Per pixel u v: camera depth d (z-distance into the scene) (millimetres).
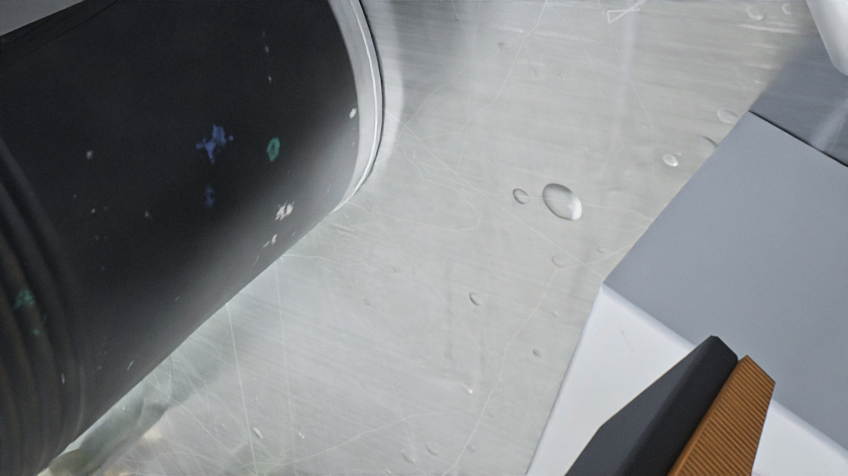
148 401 369
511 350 252
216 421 347
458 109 230
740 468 67
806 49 179
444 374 270
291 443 326
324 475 323
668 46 194
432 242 253
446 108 232
